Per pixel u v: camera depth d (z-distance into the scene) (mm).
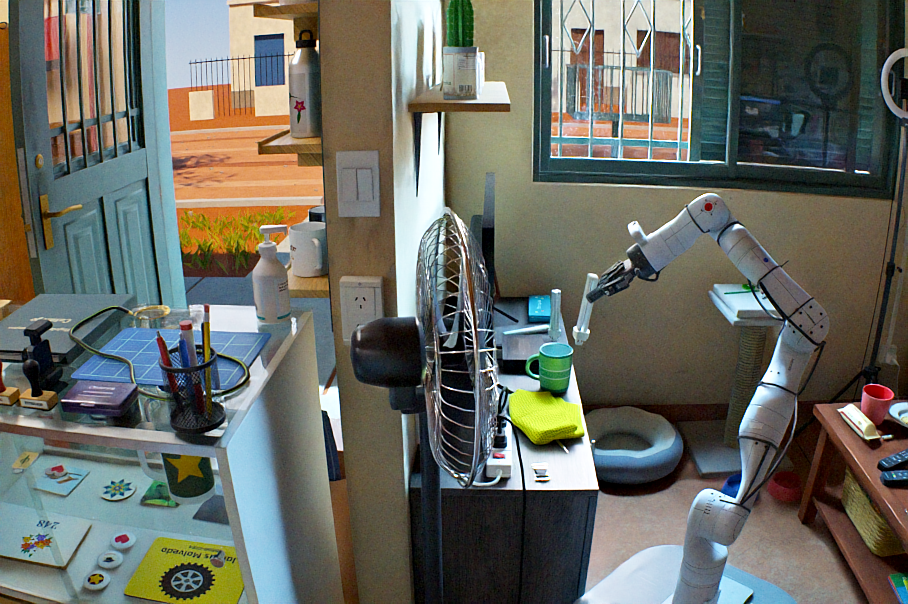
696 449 2539
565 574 1546
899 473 1580
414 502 1497
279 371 1143
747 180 2493
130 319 2394
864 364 2660
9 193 2459
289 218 6176
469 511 1497
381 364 1017
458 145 2481
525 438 1670
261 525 1026
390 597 1536
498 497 1481
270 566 1058
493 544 1525
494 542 1523
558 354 1926
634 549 2058
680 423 2729
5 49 2309
